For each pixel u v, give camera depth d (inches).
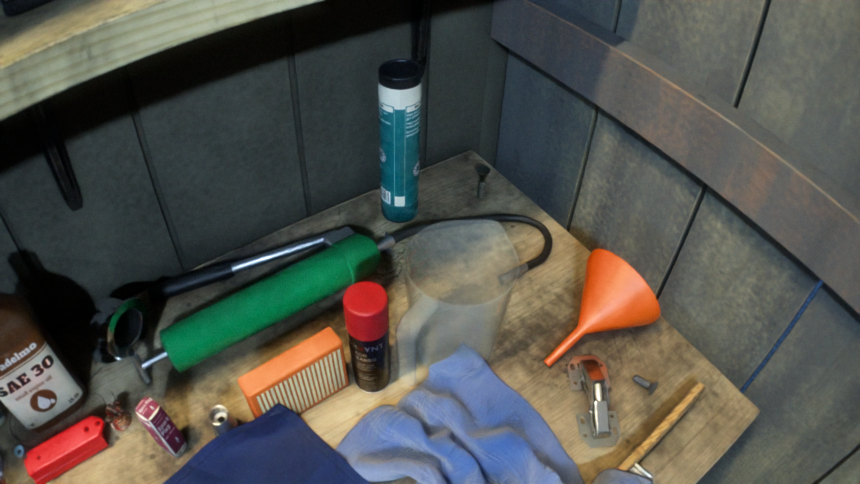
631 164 30.25
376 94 31.28
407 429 22.92
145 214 26.58
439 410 24.15
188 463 22.15
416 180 31.89
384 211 33.27
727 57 22.41
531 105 35.36
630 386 26.15
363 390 25.56
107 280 27.19
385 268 30.93
